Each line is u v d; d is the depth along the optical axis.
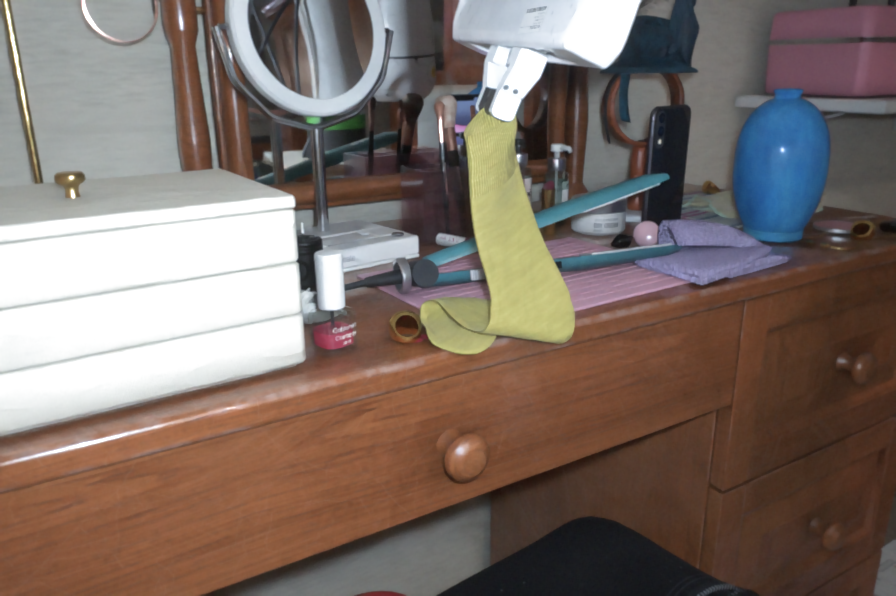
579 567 0.660
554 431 0.619
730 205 0.973
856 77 1.134
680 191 0.870
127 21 0.776
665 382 0.680
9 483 0.393
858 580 1.018
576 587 0.642
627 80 0.900
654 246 0.727
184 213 0.430
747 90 1.315
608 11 0.408
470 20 0.546
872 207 1.632
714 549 0.804
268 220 0.459
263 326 0.475
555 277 0.556
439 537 1.205
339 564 1.111
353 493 0.526
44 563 0.424
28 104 0.690
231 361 0.469
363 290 0.671
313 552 0.522
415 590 1.207
